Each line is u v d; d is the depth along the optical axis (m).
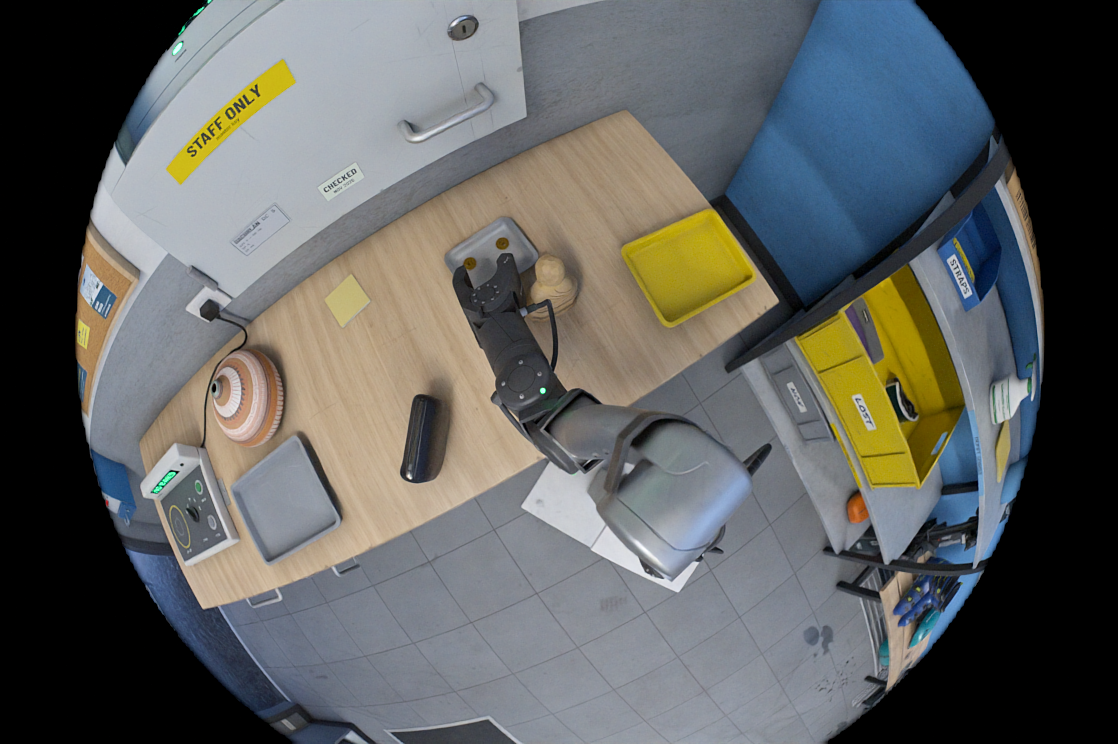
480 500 1.525
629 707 1.260
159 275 0.440
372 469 0.674
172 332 0.561
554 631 1.383
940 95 0.479
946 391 0.901
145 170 0.180
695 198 0.805
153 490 0.526
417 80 0.353
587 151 0.833
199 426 0.680
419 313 0.745
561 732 1.215
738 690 1.251
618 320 0.741
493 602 1.416
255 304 0.713
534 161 0.826
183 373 0.675
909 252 0.577
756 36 0.775
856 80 0.771
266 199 0.354
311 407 0.700
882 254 1.019
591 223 0.788
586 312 0.745
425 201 0.804
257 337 0.734
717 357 1.663
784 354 1.338
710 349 0.728
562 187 0.809
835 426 1.079
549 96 0.718
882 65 0.633
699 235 0.780
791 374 1.344
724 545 1.468
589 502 1.513
